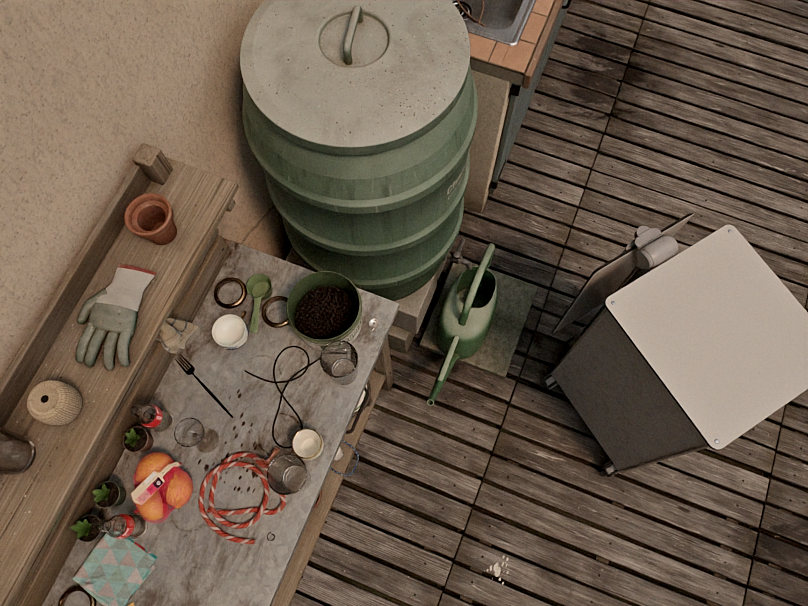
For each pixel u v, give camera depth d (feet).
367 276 6.059
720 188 9.023
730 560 7.384
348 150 4.218
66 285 3.927
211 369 5.300
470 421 7.952
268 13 4.505
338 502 7.641
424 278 6.674
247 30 4.499
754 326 5.340
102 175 4.082
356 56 4.336
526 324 8.370
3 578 3.549
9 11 3.004
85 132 3.794
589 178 9.098
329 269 6.121
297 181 4.659
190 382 5.265
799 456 7.769
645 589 7.292
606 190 9.028
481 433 7.906
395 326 7.689
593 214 8.898
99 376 3.936
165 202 4.032
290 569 6.595
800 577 7.379
